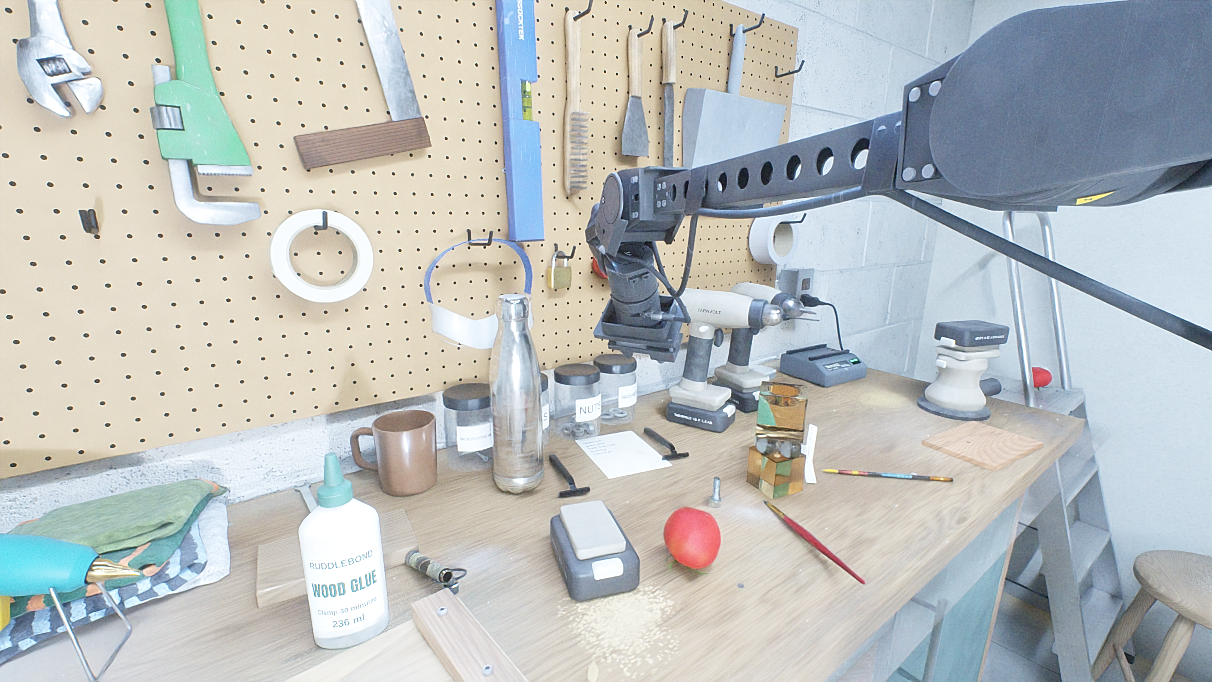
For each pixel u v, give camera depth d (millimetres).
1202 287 1393
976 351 1005
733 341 1055
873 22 1373
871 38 1389
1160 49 155
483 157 790
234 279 634
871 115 1454
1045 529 1363
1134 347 1511
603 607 522
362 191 700
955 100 213
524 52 756
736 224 1170
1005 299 1735
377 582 474
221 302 631
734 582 560
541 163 850
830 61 1293
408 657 438
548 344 930
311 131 651
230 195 616
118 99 544
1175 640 1192
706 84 1032
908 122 244
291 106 634
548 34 813
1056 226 1607
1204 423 1425
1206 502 1444
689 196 451
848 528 658
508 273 854
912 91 239
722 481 767
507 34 737
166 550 514
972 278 1799
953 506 710
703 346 932
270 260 632
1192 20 149
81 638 477
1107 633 1429
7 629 448
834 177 308
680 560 548
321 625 460
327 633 462
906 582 571
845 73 1341
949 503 717
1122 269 1507
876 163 275
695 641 483
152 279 589
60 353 556
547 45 816
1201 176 204
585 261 942
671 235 586
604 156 921
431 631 443
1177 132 153
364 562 459
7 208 513
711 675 448
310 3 625
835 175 307
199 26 547
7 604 425
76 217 543
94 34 524
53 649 465
